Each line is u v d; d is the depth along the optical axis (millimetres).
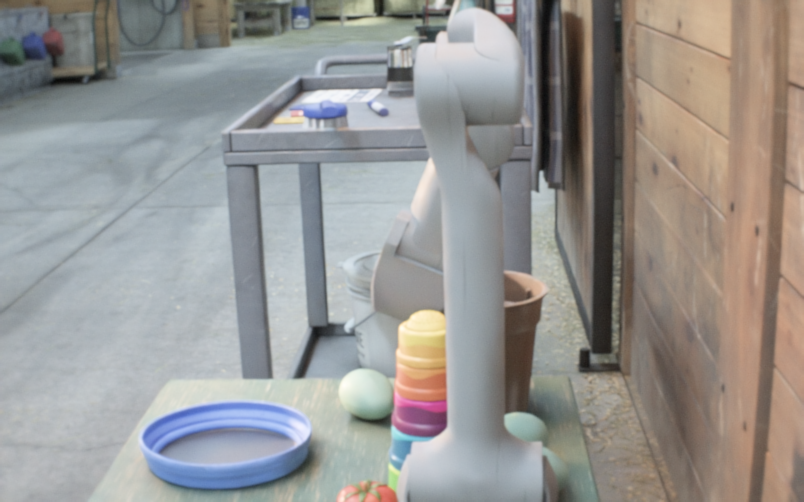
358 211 4916
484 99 836
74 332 3404
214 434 1319
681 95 2158
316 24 18993
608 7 2745
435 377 1090
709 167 1930
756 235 1527
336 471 1224
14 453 2545
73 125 7911
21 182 5848
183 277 3973
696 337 2073
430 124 852
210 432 1326
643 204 2675
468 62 836
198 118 7990
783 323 1479
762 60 1468
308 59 12361
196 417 1330
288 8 17390
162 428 1298
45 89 10432
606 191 2870
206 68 11774
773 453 1530
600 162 2850
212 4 14484
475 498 942
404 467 968
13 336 3376
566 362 3050
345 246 4334
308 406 1406
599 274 2929
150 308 3626
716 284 1895
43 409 2806
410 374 1094
